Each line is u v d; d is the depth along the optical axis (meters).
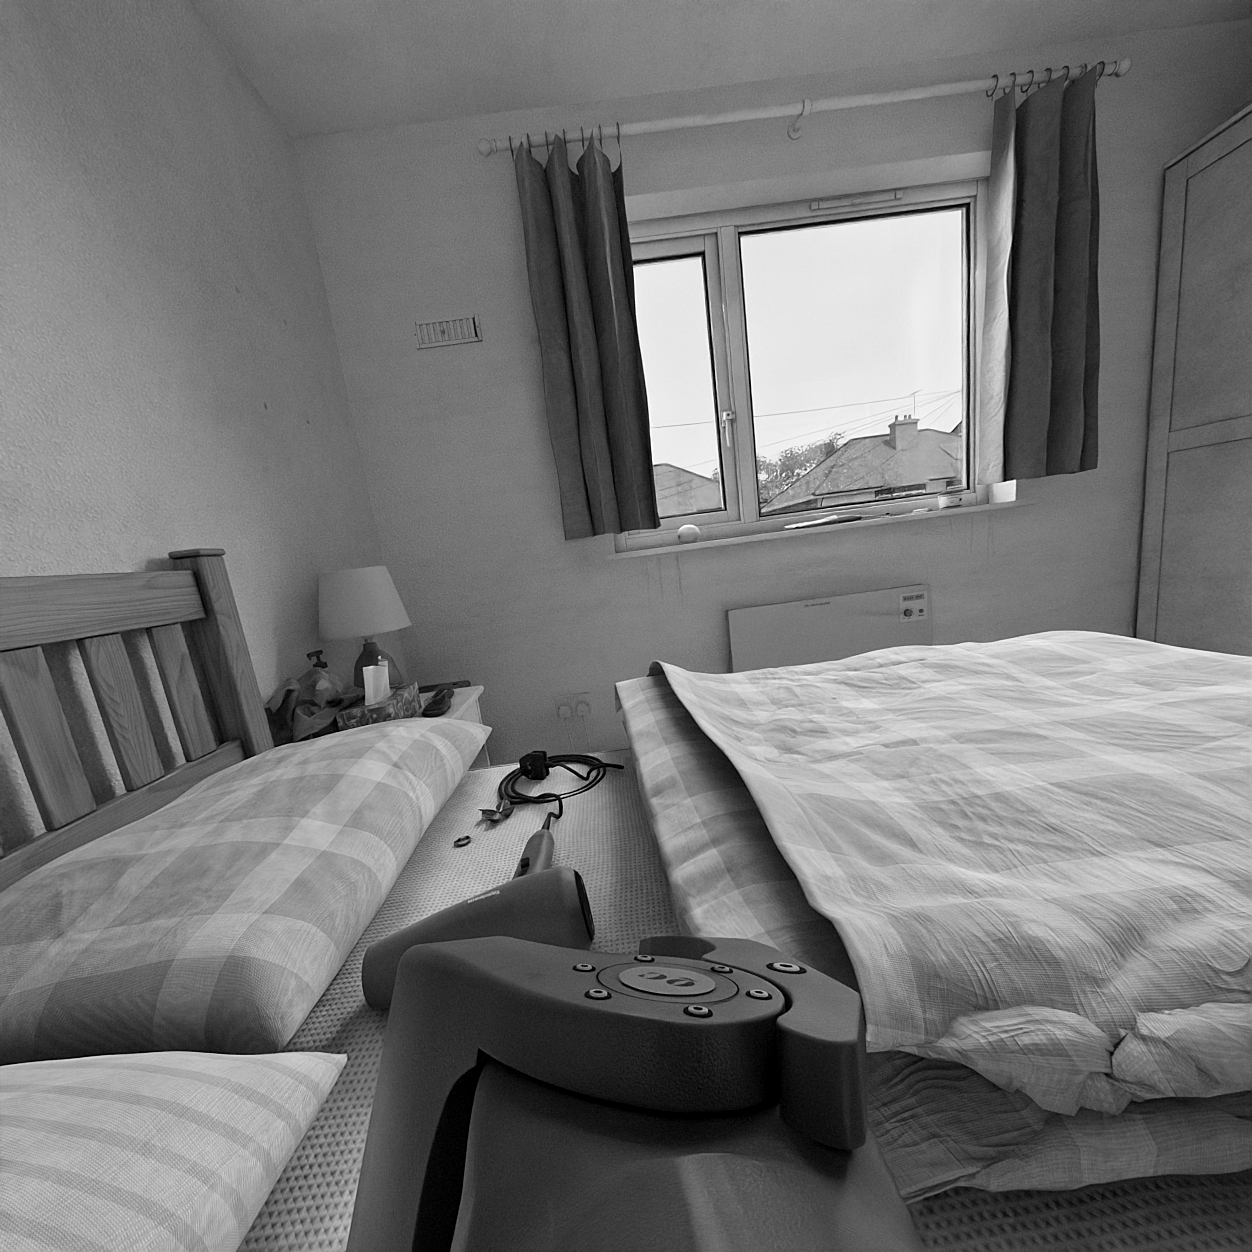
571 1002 0.078
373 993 0.438
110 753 0.822
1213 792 0.444
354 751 0.735
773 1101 0.076
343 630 1.307
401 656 1.976
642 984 0.089
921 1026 0.244
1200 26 1.695
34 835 0.705
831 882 0.322
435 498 1.890
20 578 0.677
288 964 0.409
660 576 1.971
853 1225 0.051
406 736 0.809
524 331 1.797
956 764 0.524
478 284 1.765
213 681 1.005
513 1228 0.056
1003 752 0.547
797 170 1.733
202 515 1.078
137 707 0.820
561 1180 0.059
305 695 1.262
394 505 1.890
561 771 0.923
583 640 2.007
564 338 1.713
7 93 0.798
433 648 1.993
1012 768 0.507
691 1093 0.070
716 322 1.955
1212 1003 0.264
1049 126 1.600
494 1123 0.070
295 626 1.343
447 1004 0.096
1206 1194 0.270
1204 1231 0.257
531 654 2.010
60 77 0.889
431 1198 0.087
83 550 0.822
